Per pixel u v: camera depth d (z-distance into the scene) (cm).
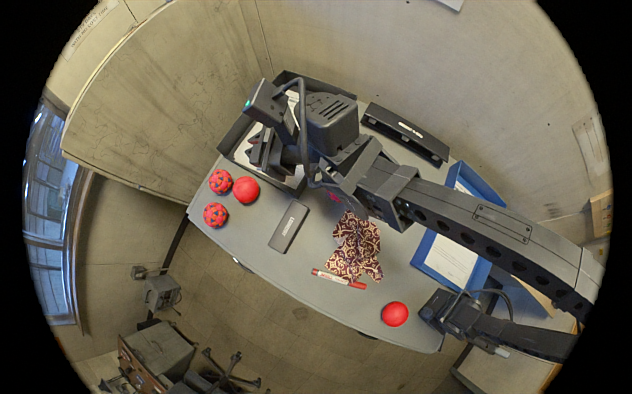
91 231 44.1
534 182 27.7
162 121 36.7
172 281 119.7
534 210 33.4
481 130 33.1
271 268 43.5
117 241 66.1
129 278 80.7
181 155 50.7
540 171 23.5
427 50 25.5
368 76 42.4
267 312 121.8
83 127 13.0
